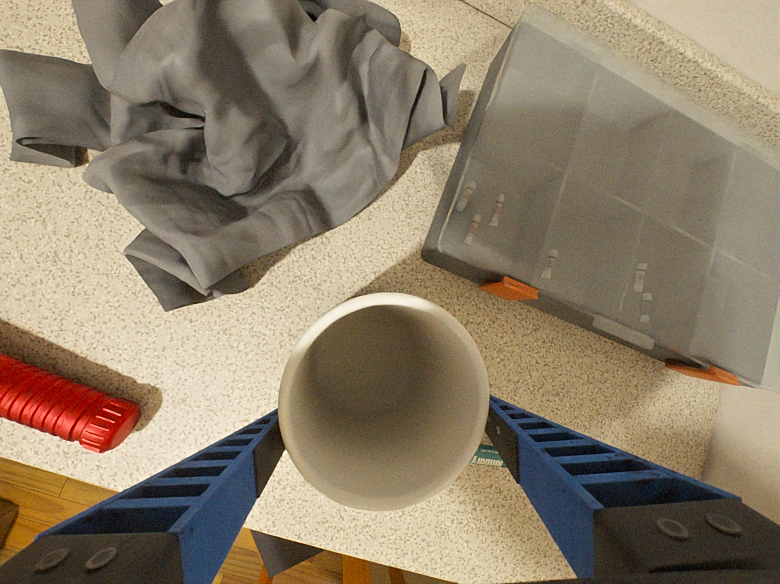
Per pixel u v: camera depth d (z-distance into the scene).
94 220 0.195
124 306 0.194
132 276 0.196
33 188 0.190
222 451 0.090
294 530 0.203
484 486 0.227
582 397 0.245
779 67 0.222
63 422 0.159
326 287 0.217
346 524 0.209
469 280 0.235
